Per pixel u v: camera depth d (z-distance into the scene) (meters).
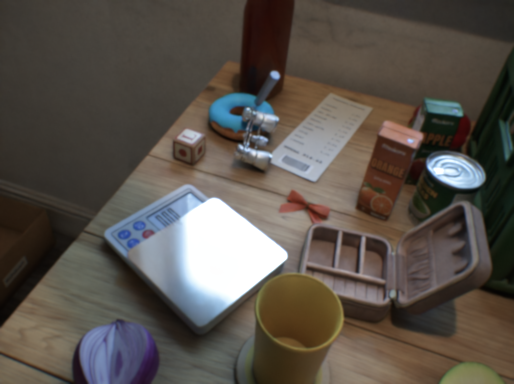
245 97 0.724
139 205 0.586
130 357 0.387
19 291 1.330
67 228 1.461
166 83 1.003
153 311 0.478
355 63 0.834
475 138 0.704
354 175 0.663
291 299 0.415
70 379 0.421
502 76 0.637
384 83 0.840
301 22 0.821
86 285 0.495
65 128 1.200
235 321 0.478
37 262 1.389
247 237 0.531
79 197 1.368
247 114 0.656
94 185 1.308
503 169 0.556
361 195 0.594
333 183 0.647
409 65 0.804
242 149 0.630
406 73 0.815
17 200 1.456
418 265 0.494
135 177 0.623
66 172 1.314
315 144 0.708
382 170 0.556
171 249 0.510
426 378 0.450
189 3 0.869
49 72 1.097
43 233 1.380
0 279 1.243
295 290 0.407
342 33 0.809
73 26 0.991
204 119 0.733
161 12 0.901
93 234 0.547
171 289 0.472
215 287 0.478
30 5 0.994
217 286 0.480
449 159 0.577
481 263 0.415
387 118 0.778
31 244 1.337
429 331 0.488
